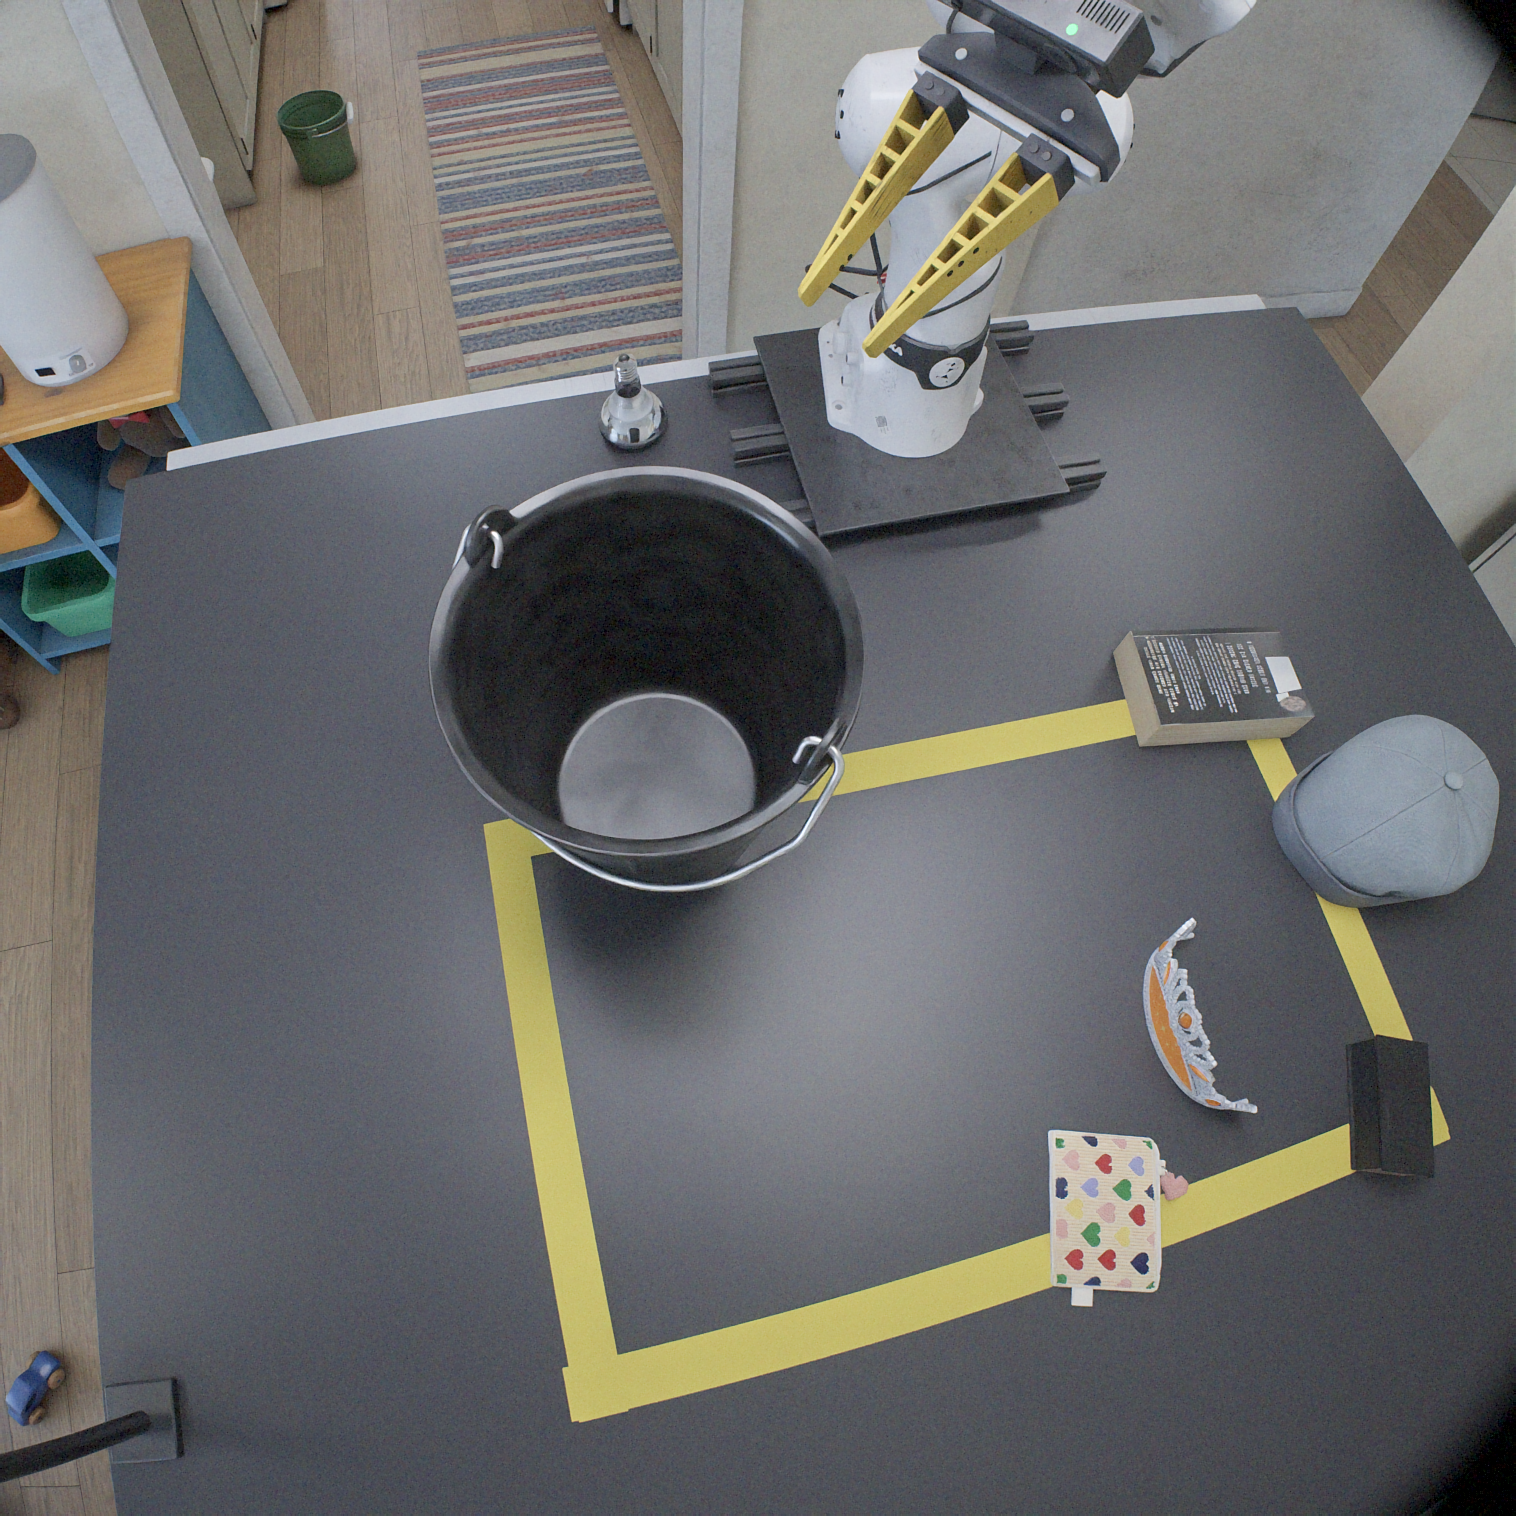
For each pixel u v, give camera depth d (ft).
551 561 2.382
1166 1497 2.070
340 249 7.928
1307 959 2.668
